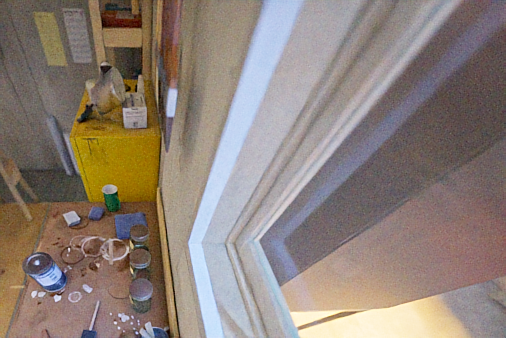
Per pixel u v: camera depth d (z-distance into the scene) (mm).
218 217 337
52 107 2015
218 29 223
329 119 190
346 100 174
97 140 763
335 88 181
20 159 2473
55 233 793
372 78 157
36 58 1705
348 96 172
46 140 2290
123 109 733
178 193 479
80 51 1677
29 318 608
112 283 678
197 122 311
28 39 1609
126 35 1020
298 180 239
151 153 816
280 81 181
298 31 155
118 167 865
